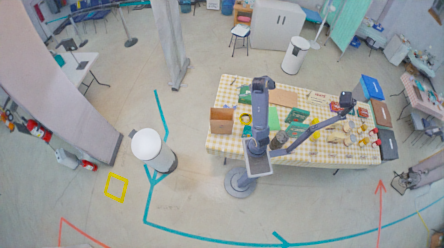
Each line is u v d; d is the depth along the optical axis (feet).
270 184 6.123
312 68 9.578
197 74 8.732
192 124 7.283
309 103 5.215
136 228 4.792
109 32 10.871
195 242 4.804
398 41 9.807
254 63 9.376
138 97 7.827
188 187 5.913
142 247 4.404
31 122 2.394
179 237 4.850
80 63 5.714
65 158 4.858
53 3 9.038
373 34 9.383
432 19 6.353
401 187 5.582
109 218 4.780
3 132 5.126
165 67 8.909
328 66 9.853
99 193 5.250
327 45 11.146
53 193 4.599
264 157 3.435
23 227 2.569
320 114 5.022
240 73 8.918
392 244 3.836
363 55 11.274
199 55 9.483
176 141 6.839
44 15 9.289
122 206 5.167
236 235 5.043
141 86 8.180
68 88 3.375
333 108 4.941
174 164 6.117
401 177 5.480
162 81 8.399
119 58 9.248
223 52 9.705
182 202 5.589
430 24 6.922
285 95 5.234
